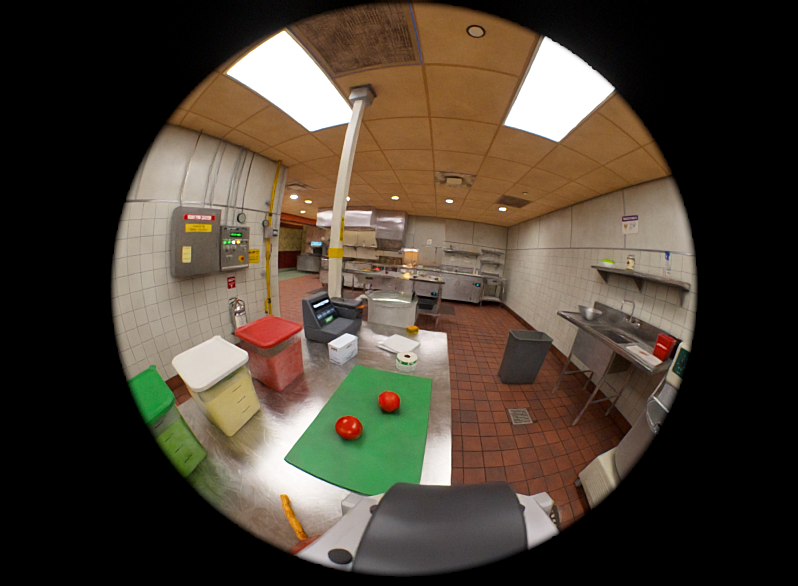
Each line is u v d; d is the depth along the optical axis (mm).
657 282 628
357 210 4978
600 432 731
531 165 1529
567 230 2347
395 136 1510
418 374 675
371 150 1834
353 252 6450
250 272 1913
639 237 850
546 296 3008
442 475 269
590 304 1750
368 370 651
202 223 980
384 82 738
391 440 360
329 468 251
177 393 675
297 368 550
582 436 803
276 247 2325
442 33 273
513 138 1167
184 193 756
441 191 3197
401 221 5371
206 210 985
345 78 661
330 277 1093
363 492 209
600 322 1361
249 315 1946
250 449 226
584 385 1491
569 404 1272
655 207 518
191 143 562
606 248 1444
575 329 2010
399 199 4077
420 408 482
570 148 930
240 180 1367
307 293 4929
